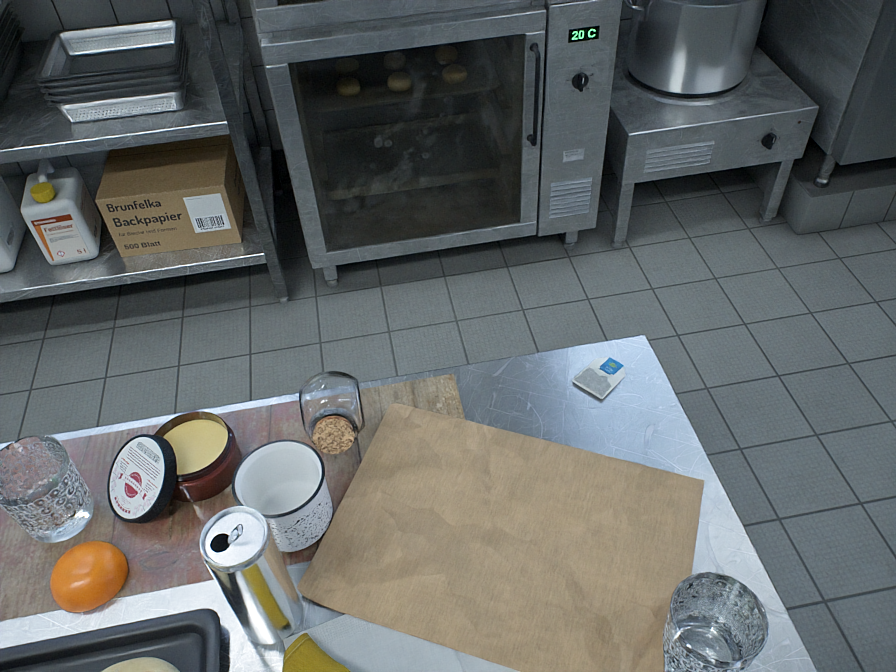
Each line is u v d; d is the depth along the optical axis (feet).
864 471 6.088
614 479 2.751
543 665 2.309
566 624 2.393
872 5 6.461
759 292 7.530
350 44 5.871
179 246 7.266
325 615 2.451
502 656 2.332
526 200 7.232
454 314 7.492
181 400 6.877
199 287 7.916
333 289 7.813
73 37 6.520
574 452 2.836
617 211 7.730
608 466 2.788
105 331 7.525
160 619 2.397
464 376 3.120
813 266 7.757
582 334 7.237
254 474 2.619
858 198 7.877
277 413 3.022
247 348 7.288
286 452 2.632
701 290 7.583
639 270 7.823
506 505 2.694
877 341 7.027
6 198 7.234
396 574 2.532
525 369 3.132
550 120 6.677
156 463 2.650
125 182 6.960
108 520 2.721
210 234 7.220
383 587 2.503
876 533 5.718
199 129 6.227
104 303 7.805
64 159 8.327
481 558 2.557
